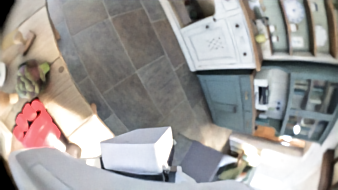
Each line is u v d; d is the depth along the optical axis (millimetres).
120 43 930
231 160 1125
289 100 836
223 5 723
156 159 91
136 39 1024
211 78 1395
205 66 1318
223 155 947
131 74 1047
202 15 1254
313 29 366
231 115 1513
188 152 1200
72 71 682
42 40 130
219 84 1361
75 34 638
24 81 78
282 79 1027
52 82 175
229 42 921
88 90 797
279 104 1187
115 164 91
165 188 62
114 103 964
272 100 1284
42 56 142
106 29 816
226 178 2348
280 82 1068
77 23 620
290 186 1566
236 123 1524
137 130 191
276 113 1315
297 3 405
